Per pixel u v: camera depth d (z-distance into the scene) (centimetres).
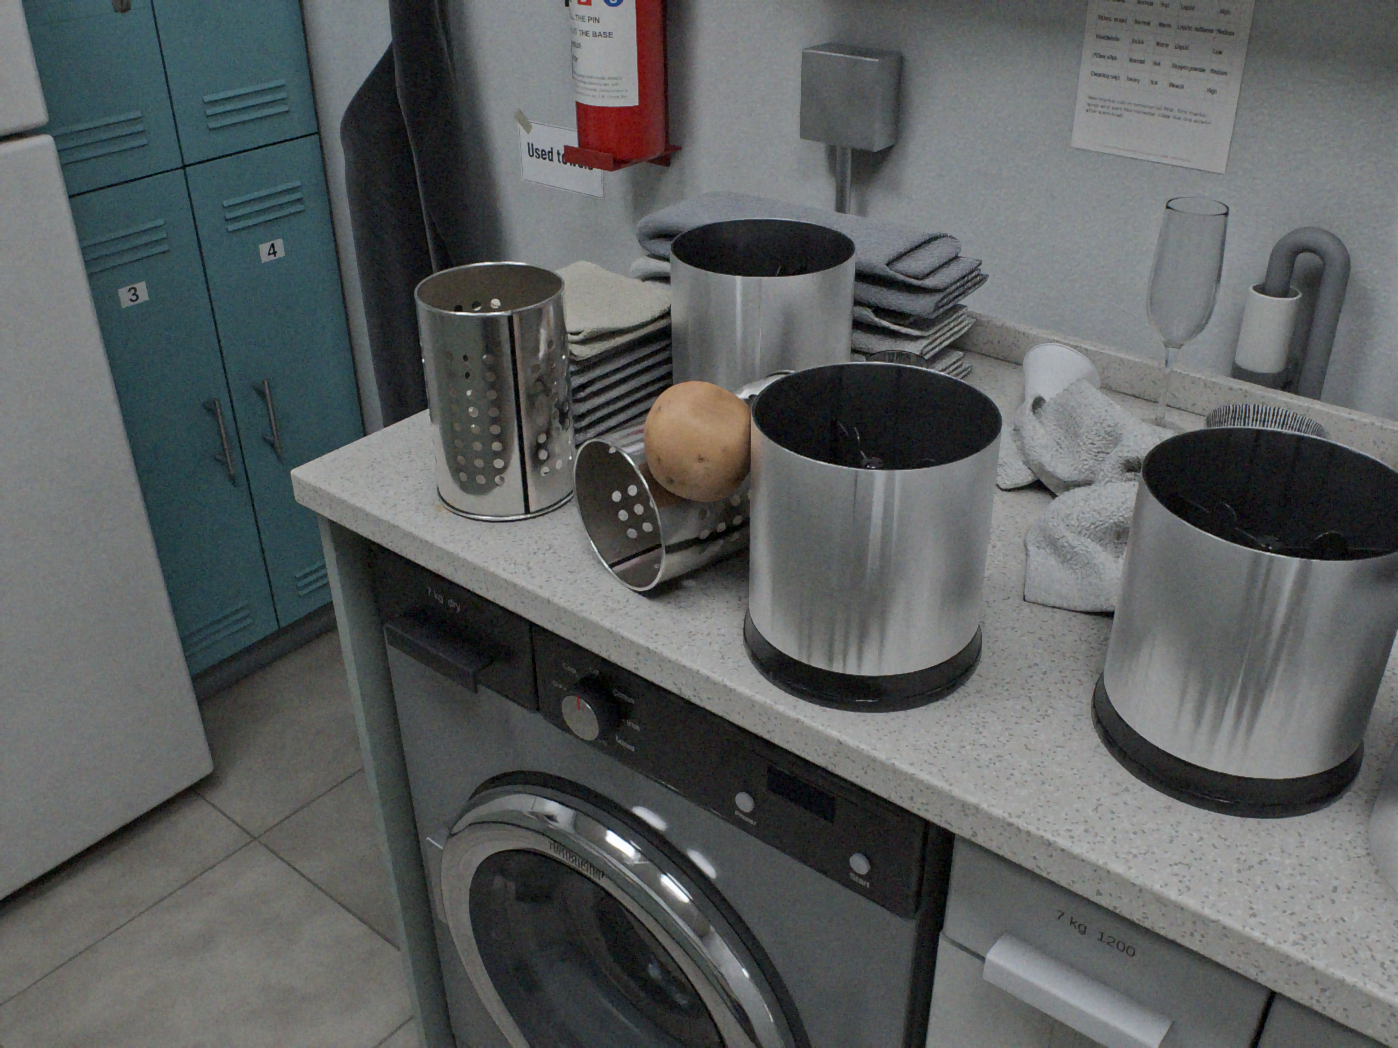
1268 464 81.4
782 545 82.1
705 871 107.5
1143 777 78.5
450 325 98.5
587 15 148.9
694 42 156.1
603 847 109.4
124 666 189.8
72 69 175.6
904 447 92.3
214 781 214.0
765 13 148.0
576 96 156.0
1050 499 108.9
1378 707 84.5
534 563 101.1
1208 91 120.3
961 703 85.6
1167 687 75.2
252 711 229.9
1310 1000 67.5
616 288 122.9
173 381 203.6
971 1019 93.5
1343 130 114.2
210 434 212.0
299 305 217.8
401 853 140.9
